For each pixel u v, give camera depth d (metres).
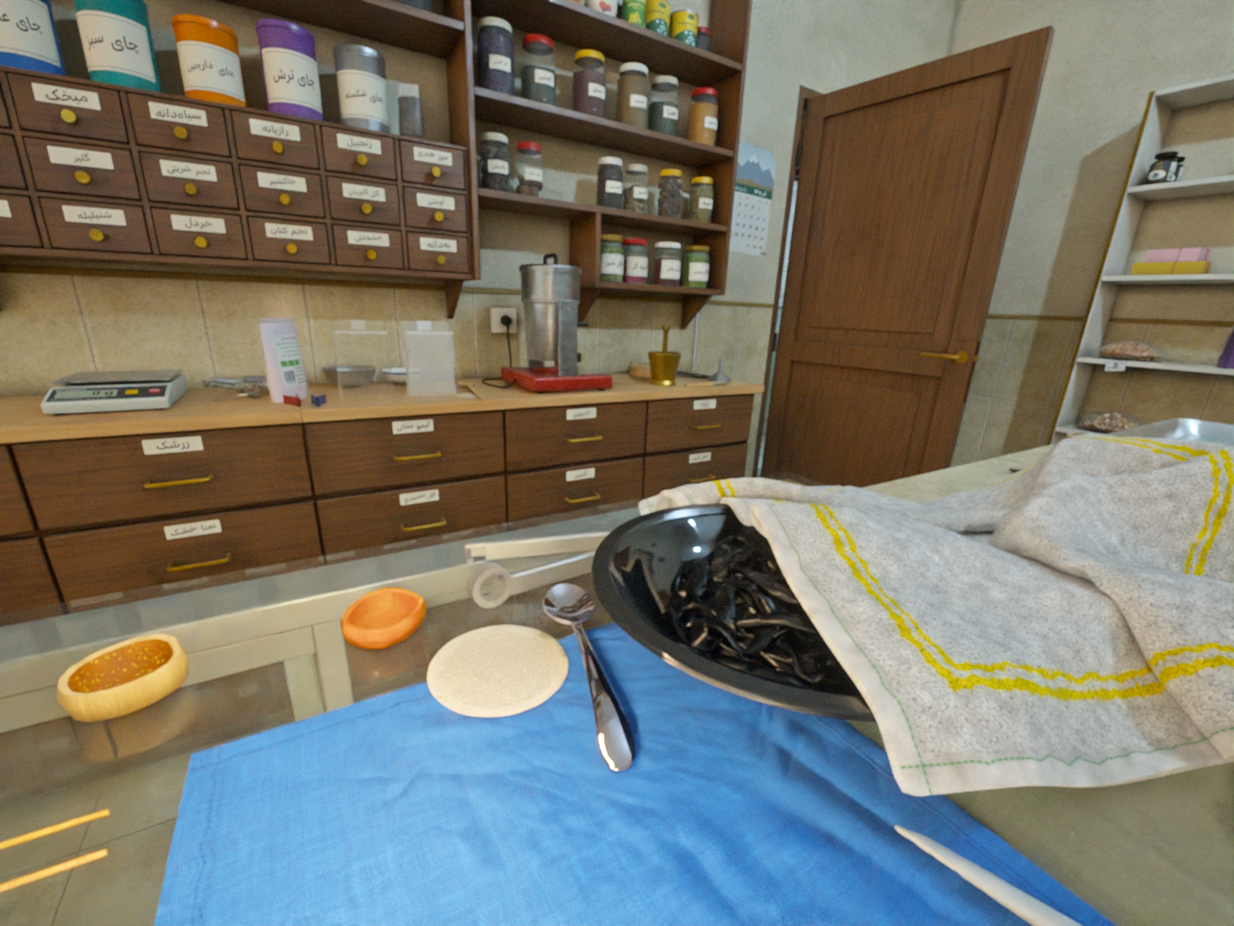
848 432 2.332
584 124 1.604
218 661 0.321
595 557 0.305
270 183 1.244
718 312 2.307
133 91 1.085
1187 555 0.323
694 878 0.167
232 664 0.326
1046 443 2.274
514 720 0.229
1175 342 2.045
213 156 1.180
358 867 0.166
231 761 0.202
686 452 1.868
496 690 0.242
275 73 1.213
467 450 1.443
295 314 1.506
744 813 0.190
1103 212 2.175
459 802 0.190
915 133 1.922
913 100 1.913
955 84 1.803
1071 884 0.418
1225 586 0.252
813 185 2.256
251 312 1.451
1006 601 0.266
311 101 1.263
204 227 1.205
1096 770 0.205
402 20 1.304
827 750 0.219
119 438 1.051
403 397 1.407
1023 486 0.434
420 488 1.406
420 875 0.165
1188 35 1.896
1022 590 0.274
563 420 1.571
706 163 1.971
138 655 0.245
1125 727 0.226
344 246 1.360
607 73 1.761
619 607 0.254
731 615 0.251
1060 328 2.358
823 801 0.196
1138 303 2.122
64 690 0.212
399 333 1.665
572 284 1.549
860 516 0.303
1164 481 0.328
